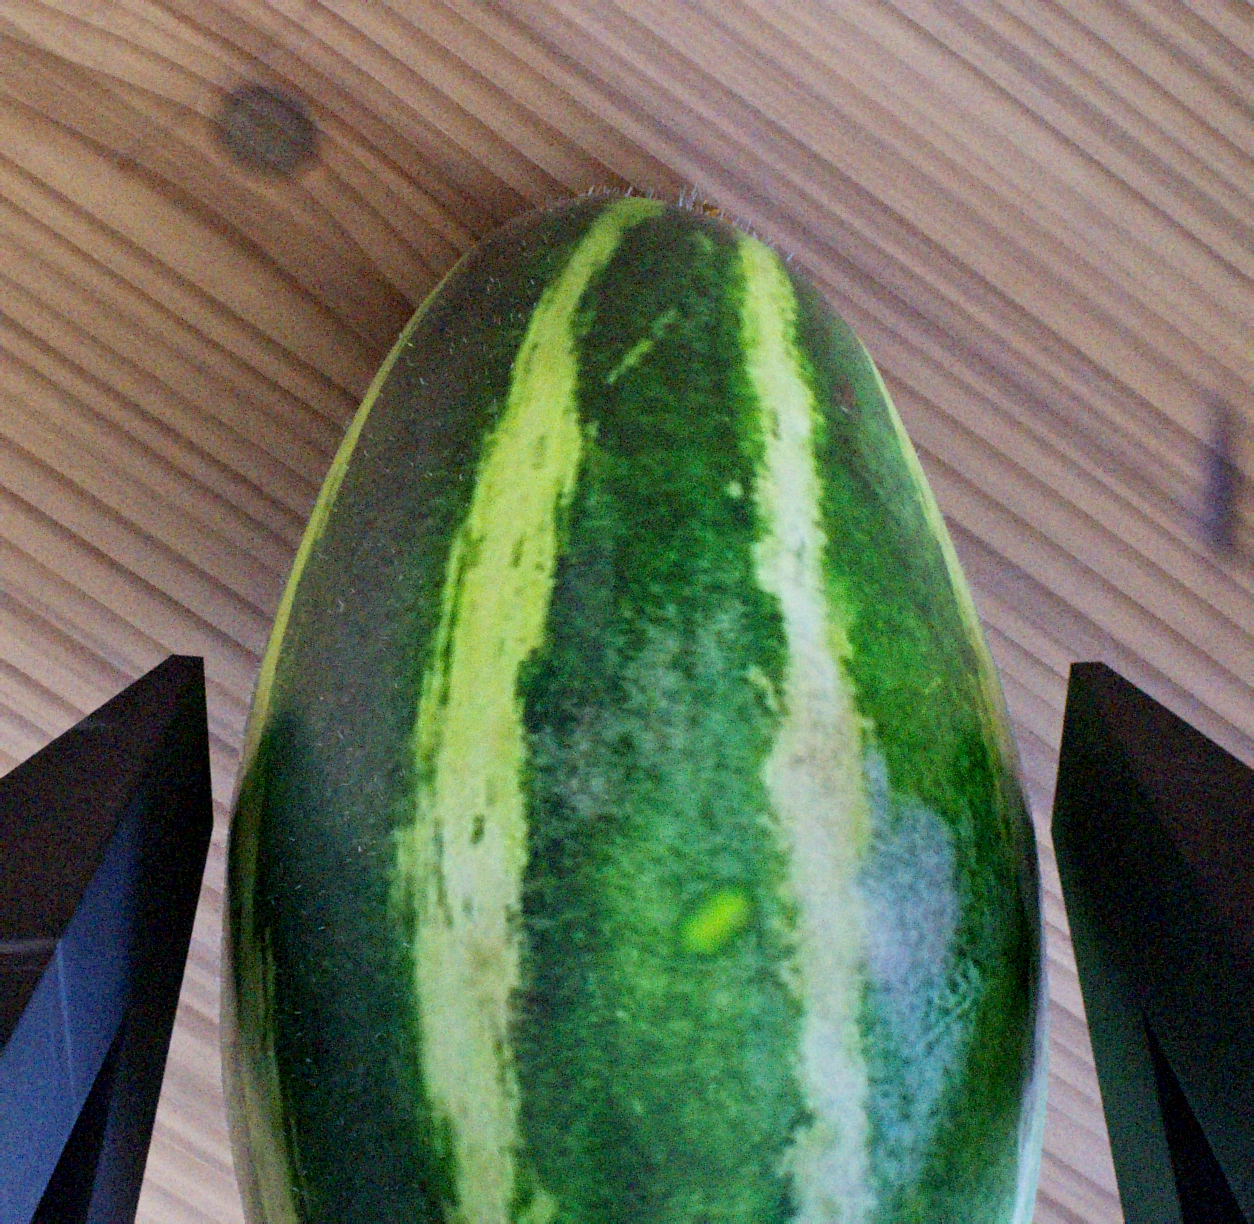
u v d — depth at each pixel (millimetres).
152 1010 154
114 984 146
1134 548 190
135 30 178
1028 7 179
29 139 180
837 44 179
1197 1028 137
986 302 184
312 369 184
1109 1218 204
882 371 186
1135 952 147
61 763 150
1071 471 188
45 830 144
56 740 152
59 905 138
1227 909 135
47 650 189
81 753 151
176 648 190
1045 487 188
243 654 190
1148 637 192
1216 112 181
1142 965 146
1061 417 187
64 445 185
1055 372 186
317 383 185
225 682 190
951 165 182
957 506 188
